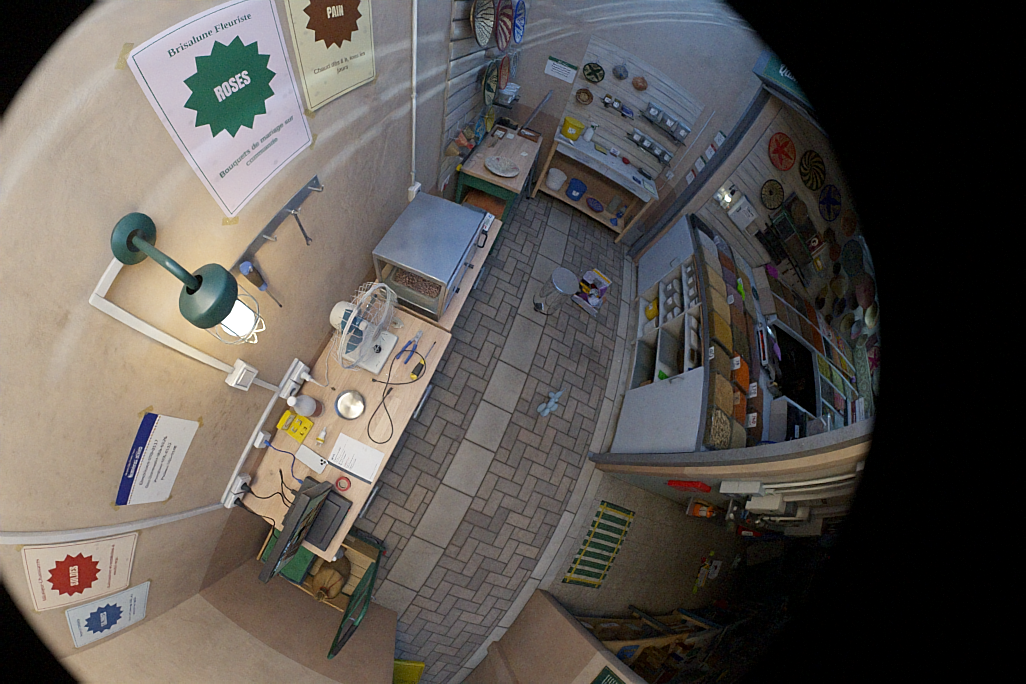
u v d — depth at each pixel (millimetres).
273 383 939
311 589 1273
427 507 1800
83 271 207
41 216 96
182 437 560
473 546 1691
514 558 1643
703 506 1107
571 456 1889
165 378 461
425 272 986
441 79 845
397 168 1011
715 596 1022
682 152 1366
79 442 246
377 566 1288
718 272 1248
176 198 322
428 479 1863
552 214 2686
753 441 802
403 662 1285
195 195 356
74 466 229
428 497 1821
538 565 1608
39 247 111
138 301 338
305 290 879
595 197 2573
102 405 302
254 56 253
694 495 1170
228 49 202
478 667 1250
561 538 1674
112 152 162
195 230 398
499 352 2164
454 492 1831
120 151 174
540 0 839
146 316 367
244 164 414
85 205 165
